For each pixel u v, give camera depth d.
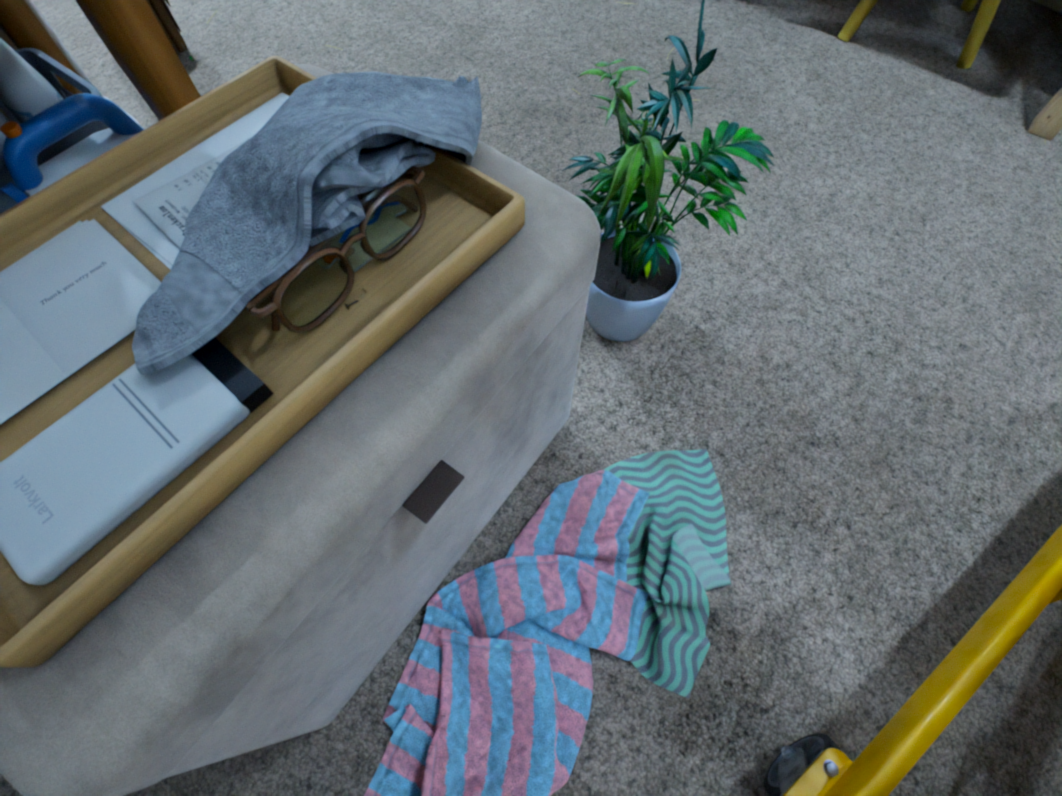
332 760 0.534
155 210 0.349
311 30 1.122
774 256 0.833
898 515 0.646
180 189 0.359
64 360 0.298
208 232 0.316
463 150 0.332
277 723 0.377
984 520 0.642
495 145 0.952
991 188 0.902
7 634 0.227
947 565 0.618
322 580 0.295
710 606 0.600
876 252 0.837
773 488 0.662
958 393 0.722
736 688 0.562
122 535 0.257
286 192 0.295
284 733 0.403
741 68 1.057
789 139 0.959
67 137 0.590
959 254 0.835
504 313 0.332
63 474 0.254
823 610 0.597
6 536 0.240
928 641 0.581
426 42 1.100
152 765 0.249
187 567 0.260
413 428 0.300
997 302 0.792
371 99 0.353
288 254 0.292
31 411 0.287
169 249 0.337
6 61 0.552
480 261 0.333
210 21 1.140
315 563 0.277
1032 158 0.937
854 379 0.733
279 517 0.272
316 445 0.289
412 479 0.325
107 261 0.331
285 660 0.325
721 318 0.780
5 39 0.693
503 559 0.605
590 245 0.367
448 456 0.368
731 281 0.811
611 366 0.743
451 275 0.316
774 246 0.843
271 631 0.277
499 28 1.122
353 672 0.471
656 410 0.712
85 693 0.235
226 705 0.280
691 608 0.591
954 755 0.533
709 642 0.567
